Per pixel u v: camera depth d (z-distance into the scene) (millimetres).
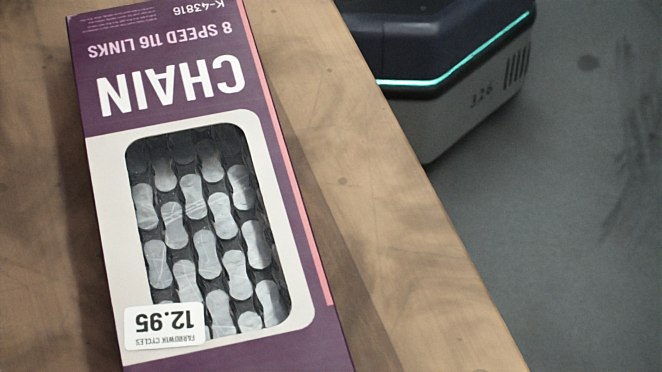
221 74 472
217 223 440
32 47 512
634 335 1550
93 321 425
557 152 1748
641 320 1565
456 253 448
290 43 517
